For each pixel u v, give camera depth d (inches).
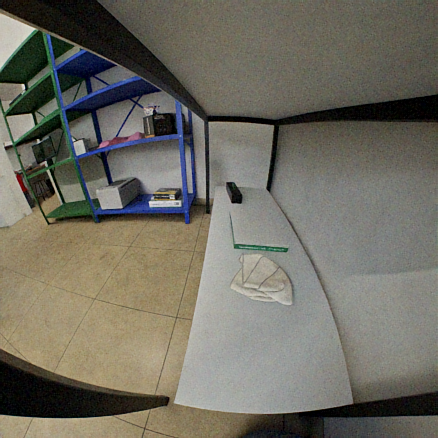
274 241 21.28
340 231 14.74
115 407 5.33
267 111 20.98
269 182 40.98
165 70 6.80
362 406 5.22
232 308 15.54
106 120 42.42
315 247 20.77
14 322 24.66
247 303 15.76
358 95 5.07
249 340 12.80
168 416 14.73
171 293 29.99
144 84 28.47
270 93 11.21
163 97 35.60
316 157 18.33
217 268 19.96
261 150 41.15
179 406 15.70
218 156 46.08
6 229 75.58
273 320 13.88
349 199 12.62
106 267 36.88
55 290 32.00
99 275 34.96
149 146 47.87
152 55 4.92
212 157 46.75
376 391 5.43
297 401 7.98
